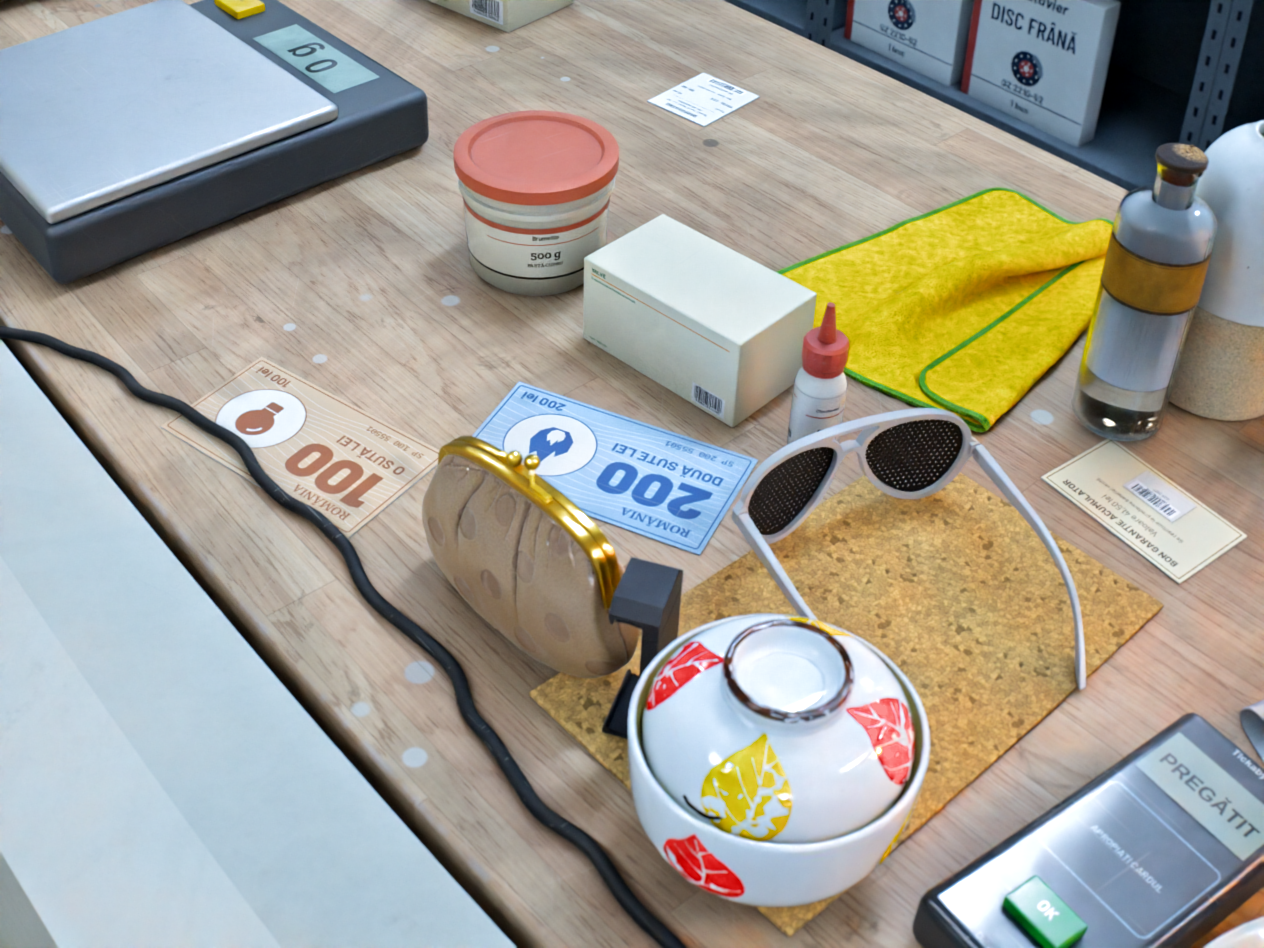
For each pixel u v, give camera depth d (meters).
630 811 0.624
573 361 0.893
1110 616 0.709
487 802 0.628
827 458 0.757
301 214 1.031
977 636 0.702
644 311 0.857
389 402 0.860
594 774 0.641
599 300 0.884
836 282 0.956
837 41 3.162
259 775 0.638
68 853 0.599
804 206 1.039
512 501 0.666
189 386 0.871
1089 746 0.646
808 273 0.964
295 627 0.714
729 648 0.561
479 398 0.863
